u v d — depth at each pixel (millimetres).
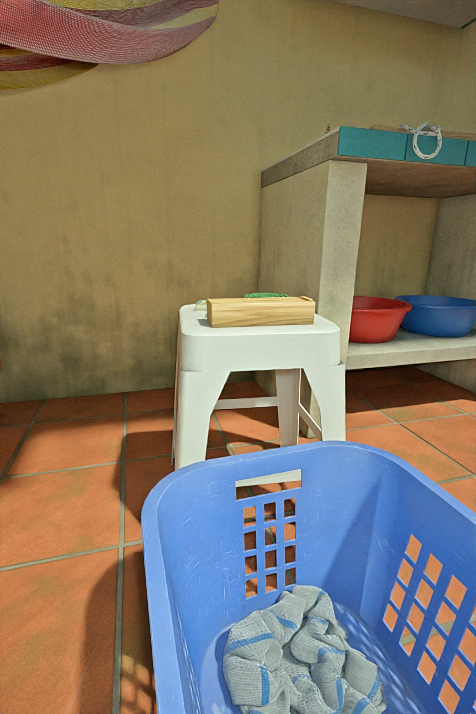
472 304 1416
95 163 1204
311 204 997
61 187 1197
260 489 886
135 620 574
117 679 498
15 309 1263
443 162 937
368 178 1138
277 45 1250
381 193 1458
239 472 535
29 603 599
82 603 601
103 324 1357
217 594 547
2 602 600
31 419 1220
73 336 1340
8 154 1134
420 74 1413
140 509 815
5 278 1228
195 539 516
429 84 1434
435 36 1387
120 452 1036
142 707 467
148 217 1294
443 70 1433
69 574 652
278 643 504
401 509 521
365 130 859
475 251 1439
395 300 1356
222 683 490
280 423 1032
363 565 574
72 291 1296
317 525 591
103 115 1172
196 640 503
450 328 1303
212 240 1378
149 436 1122
